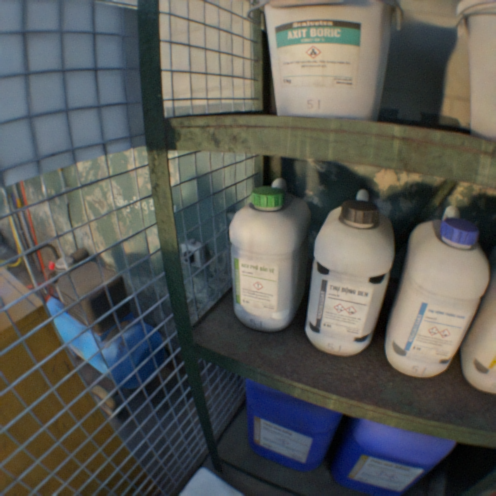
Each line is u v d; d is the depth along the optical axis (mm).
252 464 777
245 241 485
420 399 403
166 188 402
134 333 1025
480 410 355
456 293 347
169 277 482
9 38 200
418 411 383
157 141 375
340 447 680
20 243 277
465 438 332
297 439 638
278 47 355
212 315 628
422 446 467
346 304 442
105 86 336
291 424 619
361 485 620
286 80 370
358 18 289
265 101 673
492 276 398
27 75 233
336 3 280
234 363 507
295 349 534
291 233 474
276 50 363
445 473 744
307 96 360
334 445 821
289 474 740
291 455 692
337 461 672
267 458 769
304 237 549
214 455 791
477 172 218
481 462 556
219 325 599
